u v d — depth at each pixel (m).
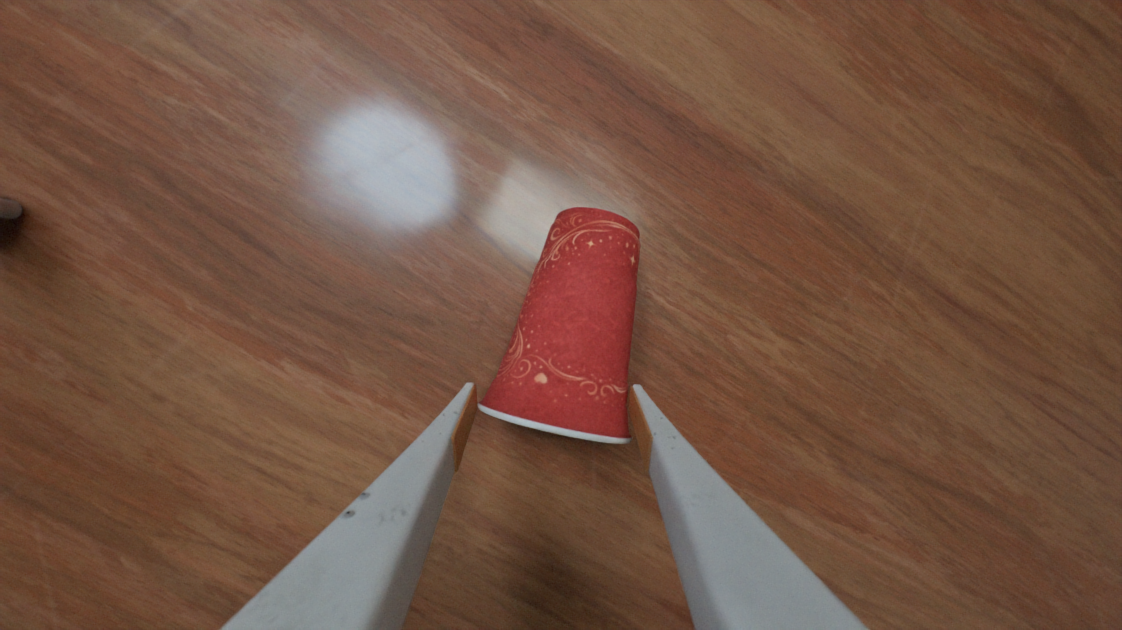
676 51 0.252
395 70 0.232
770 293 0.257
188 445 0.216
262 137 0.223
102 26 0.215
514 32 0.241
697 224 0.252
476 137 0.237
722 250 0.254
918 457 0.267
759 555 0.100
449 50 0.236
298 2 0.227
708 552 0.101
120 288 0.214
